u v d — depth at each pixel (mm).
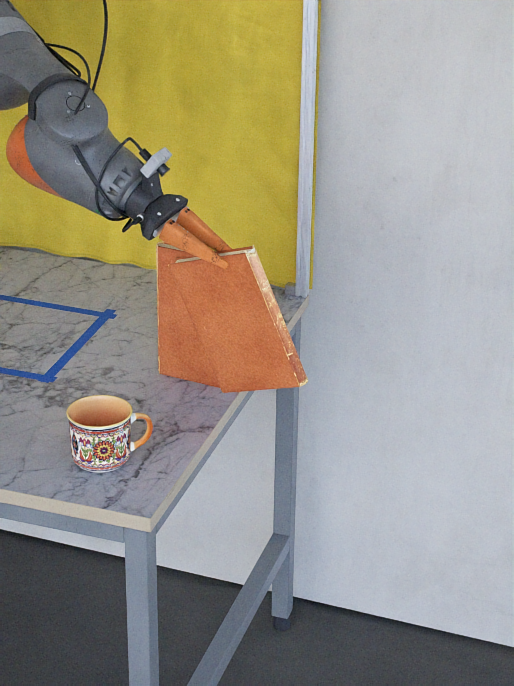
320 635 2921
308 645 2893
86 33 2567
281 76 2487
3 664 2831
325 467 2851
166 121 2592
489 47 2393
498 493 2742
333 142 2558
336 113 2533
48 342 2454
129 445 2097
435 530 2825
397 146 2520
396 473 2801
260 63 2493
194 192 2633
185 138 2597
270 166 2570
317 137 2564
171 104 2578
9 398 2284
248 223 2631
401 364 2697
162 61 2544
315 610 2992
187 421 2228
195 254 2105
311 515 2911
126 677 2801
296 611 2988
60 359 2400
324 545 2931
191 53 2521
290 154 2542
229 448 2911
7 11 2205
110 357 2409
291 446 2735
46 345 2444
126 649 2875
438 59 2431
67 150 2083
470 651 2883
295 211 2587
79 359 2401
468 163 2489
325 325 2718
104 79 2585
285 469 2761
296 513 2922
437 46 2422
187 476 2123
